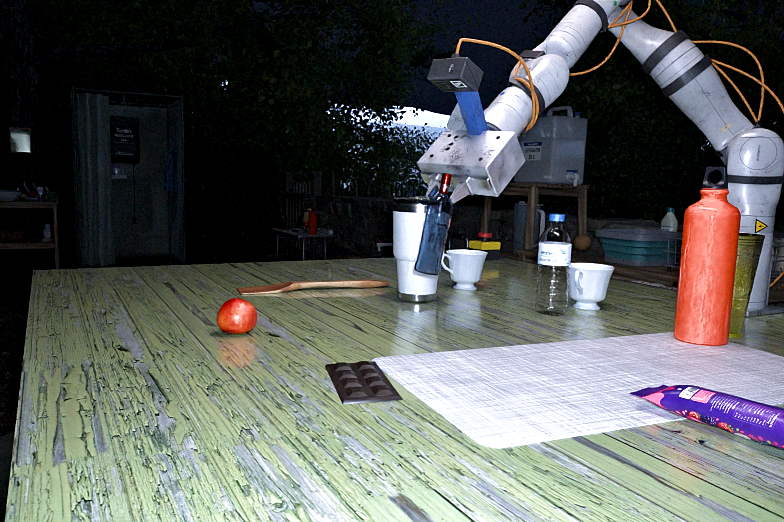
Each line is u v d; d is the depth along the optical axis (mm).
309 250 7237
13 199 5890
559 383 735
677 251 2459
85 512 429
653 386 734
